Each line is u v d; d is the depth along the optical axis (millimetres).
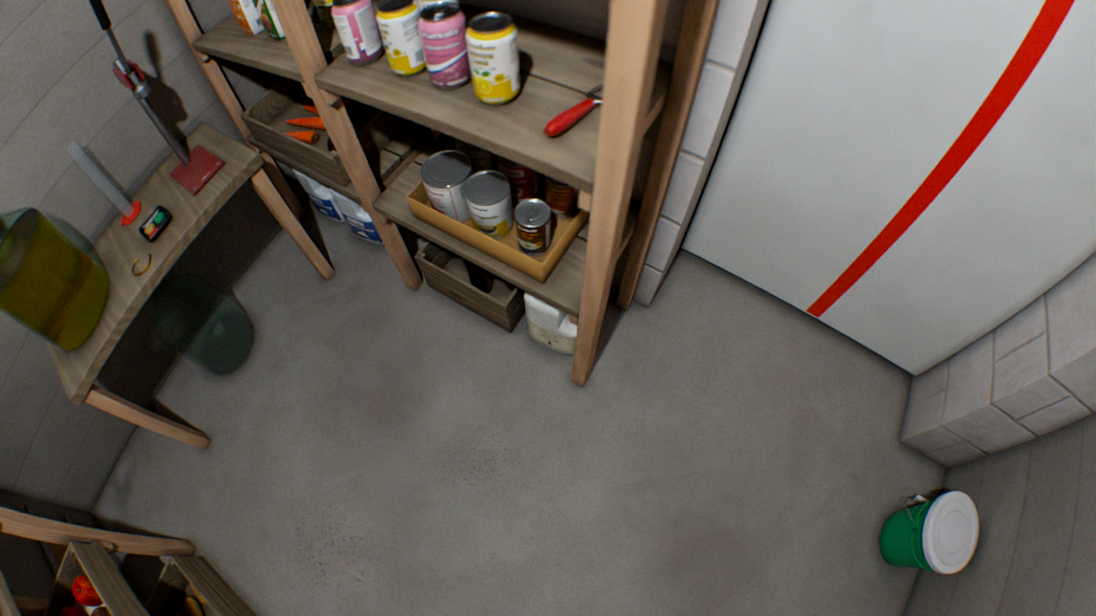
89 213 765
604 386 1224
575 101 612
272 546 996
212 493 1049
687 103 669
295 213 1461
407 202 987
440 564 1005
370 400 1202
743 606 936
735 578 974
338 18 580
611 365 1251
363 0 578
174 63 818
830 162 857
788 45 712
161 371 1177
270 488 1073
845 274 1071
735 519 1047
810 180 927
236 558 968
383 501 1076
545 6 692
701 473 1108
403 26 563
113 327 699
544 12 703
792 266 1173
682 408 1191
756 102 857
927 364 1102
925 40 529
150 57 744
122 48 658
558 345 1219
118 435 1047
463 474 1115
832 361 1242
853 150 798
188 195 859
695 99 698
